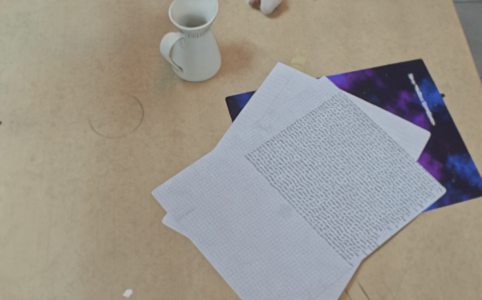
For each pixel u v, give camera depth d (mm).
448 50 1101
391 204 945
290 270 893
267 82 1059
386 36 1115
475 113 1034
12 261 897
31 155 986
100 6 1145
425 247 914
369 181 965
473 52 2232
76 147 995
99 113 1027
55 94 1046
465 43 1110
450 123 1023
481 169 980
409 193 956
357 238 916
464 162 986
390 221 929
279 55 1090
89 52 1091
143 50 1093
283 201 948
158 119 1022
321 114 1026
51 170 973
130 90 1051
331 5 1150
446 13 1146
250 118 1022
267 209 942
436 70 1078
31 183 961
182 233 923
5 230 921
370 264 901
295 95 1045
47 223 928
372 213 937
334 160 984
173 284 884
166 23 1125
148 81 1060
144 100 1041
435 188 962
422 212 942
